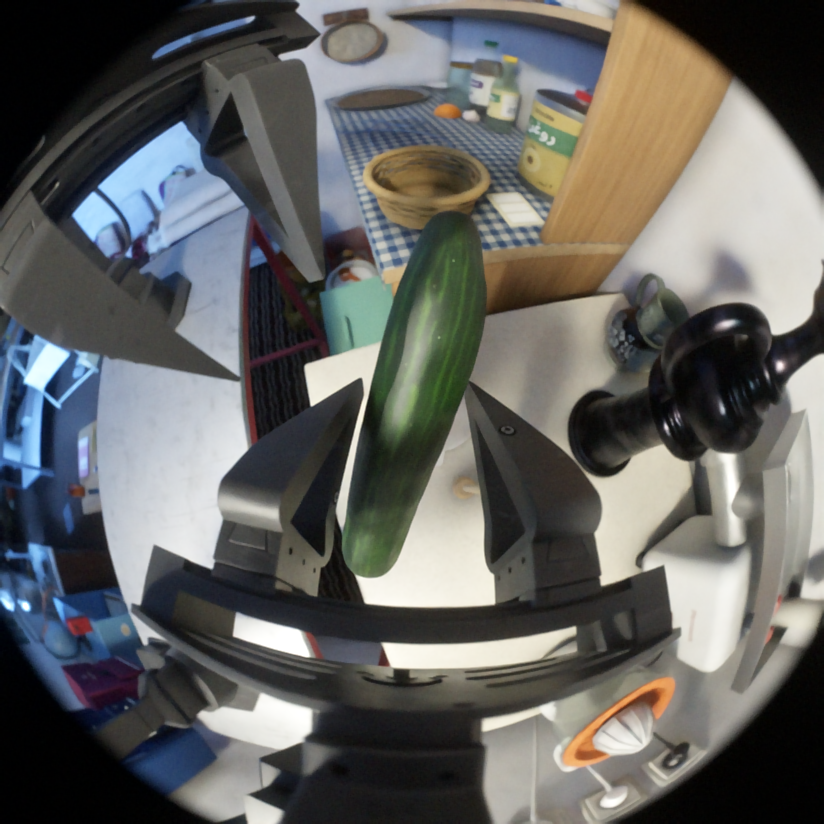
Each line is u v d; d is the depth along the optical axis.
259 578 0.057
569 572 0.058
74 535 1.038
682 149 0.145
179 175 1.393
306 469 0.078
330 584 1.084
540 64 0.258
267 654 0.058
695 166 0.157
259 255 1.386
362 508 0.131
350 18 0.236
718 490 0.198
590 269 0.456
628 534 0.343
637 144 0.168
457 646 0.315
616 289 0.483
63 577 0.476
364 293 0.918
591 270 0.460
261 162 0.054
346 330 0.848
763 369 0.092
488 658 0.307
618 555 0.336
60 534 1.014
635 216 0.307
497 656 0.307
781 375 0.078
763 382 0.094
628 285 0.444
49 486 1.124
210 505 0.354
